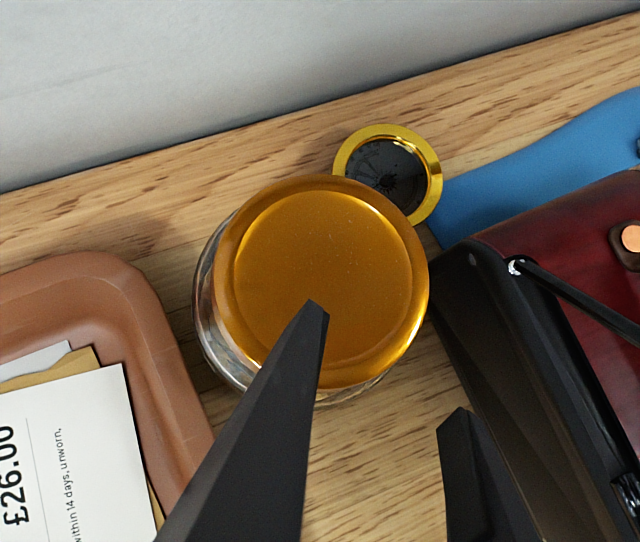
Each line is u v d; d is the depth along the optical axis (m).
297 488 0.066
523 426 0.212
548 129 0.289
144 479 0.228
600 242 0.187
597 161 0.288
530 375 0.191
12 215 0.244
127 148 0.258
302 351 0.095
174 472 0.232
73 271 0.210
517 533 0.092
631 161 0.291
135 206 0.252
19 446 0.224
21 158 0.233
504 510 0.096
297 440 0.074
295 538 0.060
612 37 0.303
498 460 0.112
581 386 0.181
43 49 0.176
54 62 0.184
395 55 0.266
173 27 0.188
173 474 0.232
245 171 0.262
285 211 0.163
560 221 0.192
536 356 0.183
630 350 0.182
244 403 0.087
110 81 0.204
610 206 0.193
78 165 0.257
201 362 0.245
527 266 0.175
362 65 0.263
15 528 0.219
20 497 0.221
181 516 0.064
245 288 0.157
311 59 0.241
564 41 0.299
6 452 0.223
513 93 0.289
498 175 0.279
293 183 0.164
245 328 0.154
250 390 0.093
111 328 0.237
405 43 0.258
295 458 0.071
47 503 0.222
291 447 0.072
